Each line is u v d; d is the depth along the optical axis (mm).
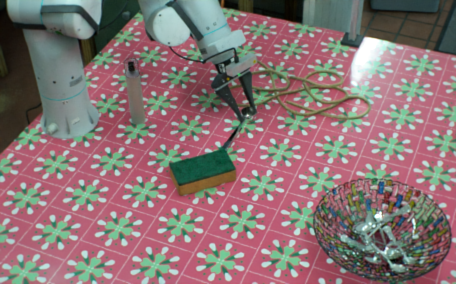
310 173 1807
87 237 1665
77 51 1816
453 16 3774
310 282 1555
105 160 1859
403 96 2030
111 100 2045
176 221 1696
